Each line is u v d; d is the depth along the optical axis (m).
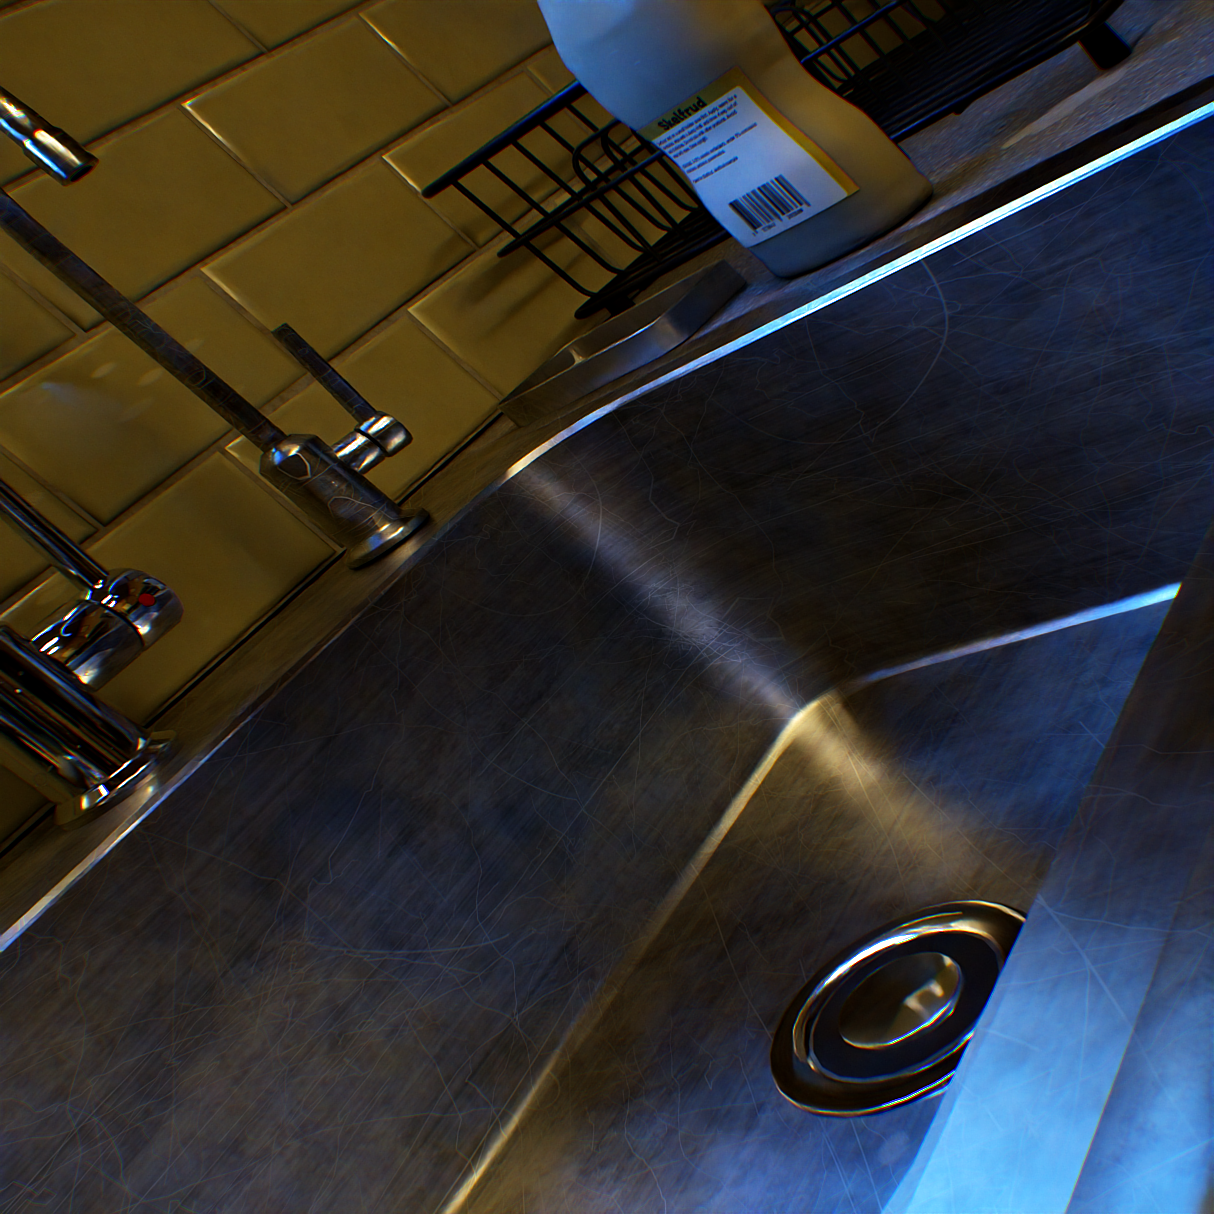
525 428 0.734
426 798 0.588
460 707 0.613
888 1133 0.432
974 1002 0.458
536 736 0.627
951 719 0.618
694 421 0.650
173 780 0.539
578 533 0.680
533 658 0.642
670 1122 0.498
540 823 0.610
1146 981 0.161
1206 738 0.192
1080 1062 0.157
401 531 0.671
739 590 0.692
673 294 0.771
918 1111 0.432
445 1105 0.541
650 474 0.677
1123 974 0.164
